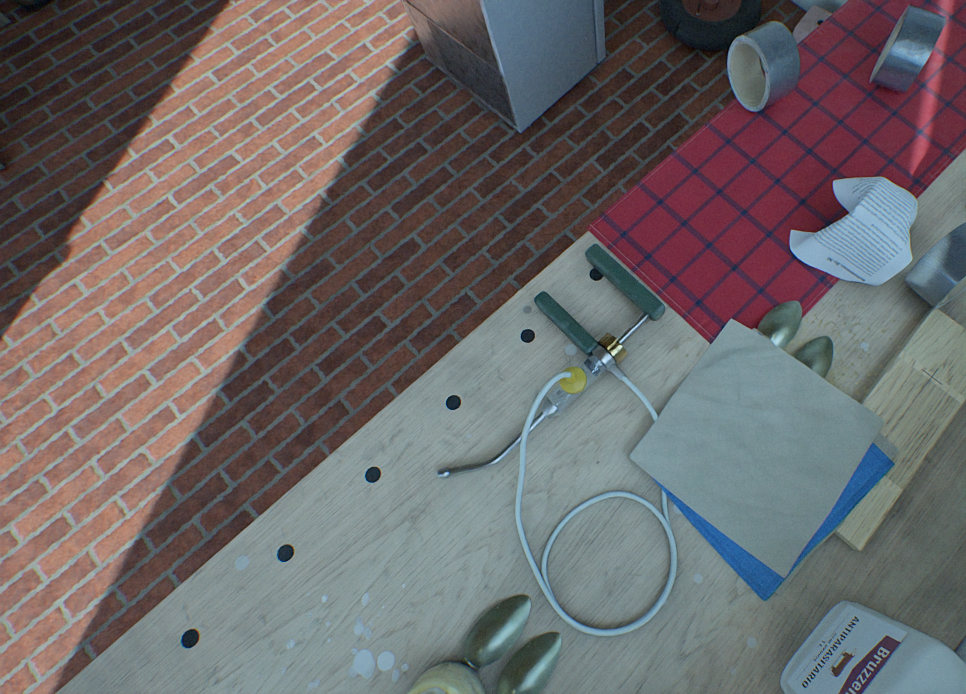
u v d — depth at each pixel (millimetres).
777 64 622
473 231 1630
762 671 515
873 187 561
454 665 495
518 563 540
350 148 1710
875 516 541
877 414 571
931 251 560
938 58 733
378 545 543
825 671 448
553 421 582
